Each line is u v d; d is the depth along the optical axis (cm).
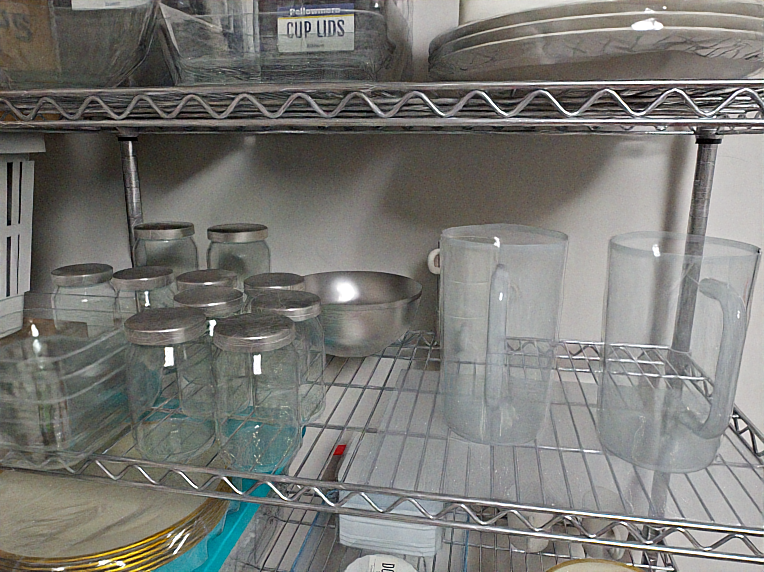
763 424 92.0
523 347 90.4
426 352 100.0
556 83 39.9
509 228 92.3
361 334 75.5
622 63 42.0
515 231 92.2
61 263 109.8
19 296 86.1
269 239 100.5
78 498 63.4
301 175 96.7
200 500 61.2
